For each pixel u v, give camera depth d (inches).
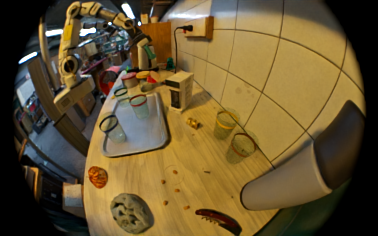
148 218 4.93
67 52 6.80
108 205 4.84
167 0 19.44
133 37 12.50
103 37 98.35
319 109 3.37
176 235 4.00
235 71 11.52
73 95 11.03
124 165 8.41
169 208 5.90
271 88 7.58
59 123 9.87
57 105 7.82
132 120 13.17
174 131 12.30
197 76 22.08
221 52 12.70
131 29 11.36
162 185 7.46
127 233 3.27
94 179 5.65
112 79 59.10
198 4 12.39
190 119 12.49
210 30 12.24
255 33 6.85
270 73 7.20
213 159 9.61
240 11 6.82
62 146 33.21
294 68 4.79
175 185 7.55
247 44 8.37
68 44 6.18
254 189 5.00
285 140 6.82
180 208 5.97
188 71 26.27
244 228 3.95
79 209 8.56
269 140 8.76
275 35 5.10
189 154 10.04
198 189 7.32
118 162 8.53
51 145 28.76
